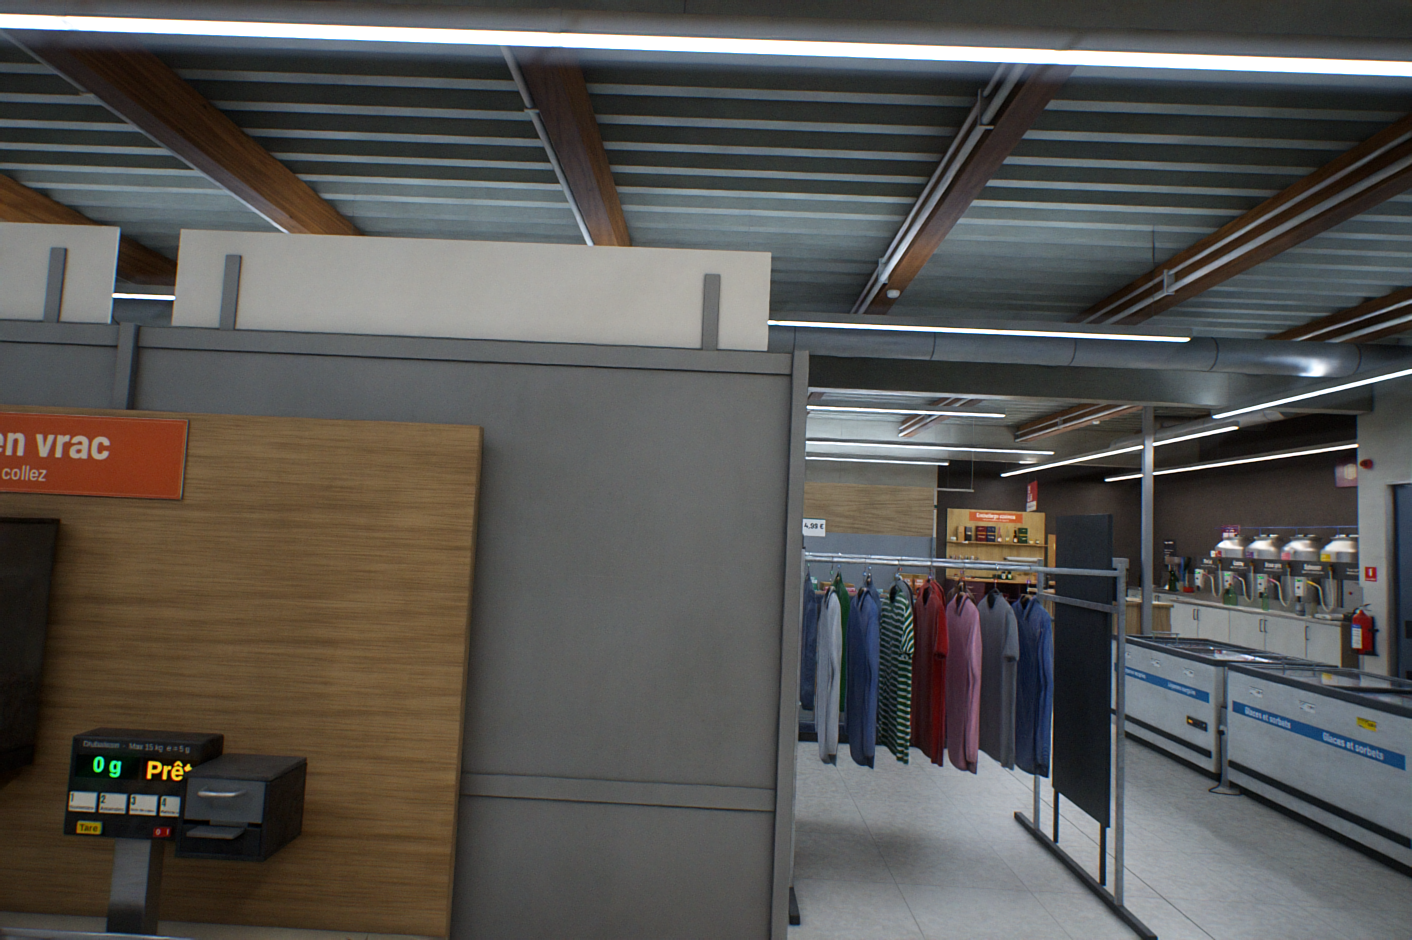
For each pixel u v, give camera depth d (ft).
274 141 17.004
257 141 17.015
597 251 5.454
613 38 8.109
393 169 17.996
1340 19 8.067
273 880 4.885
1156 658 21.163
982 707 12.198
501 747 5.164
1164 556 53.447
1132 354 23.211
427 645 4.975
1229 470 47.080
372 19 8.107
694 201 18.887
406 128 15.946
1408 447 27.025
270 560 5.032
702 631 5.197
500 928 5.079
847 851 13.468
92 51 12.283
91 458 5.084
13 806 4.945
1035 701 11.439
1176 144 15.571
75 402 5.383
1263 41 7.928
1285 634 36.205
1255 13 8.038
